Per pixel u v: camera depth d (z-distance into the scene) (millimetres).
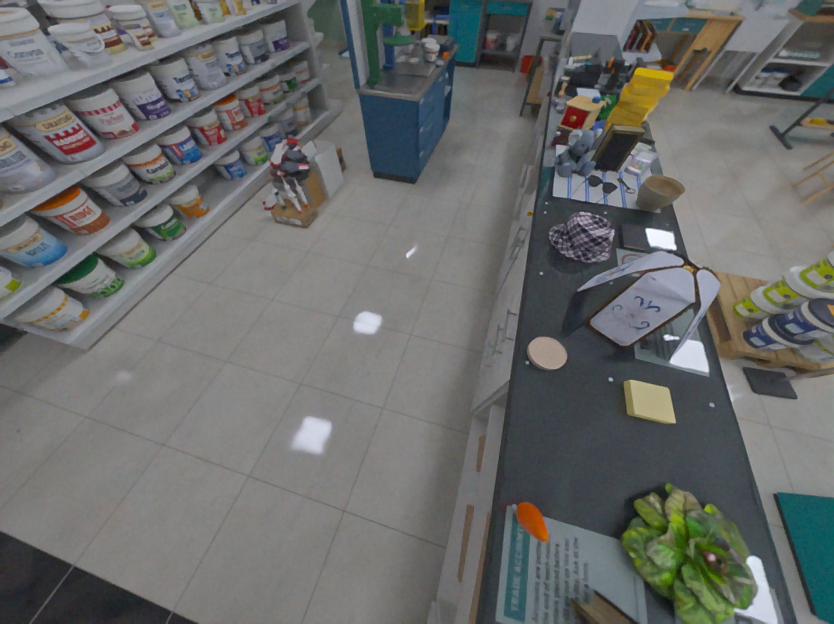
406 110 2375
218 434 1630
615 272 834
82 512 1424
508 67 5013
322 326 2034
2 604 1241
